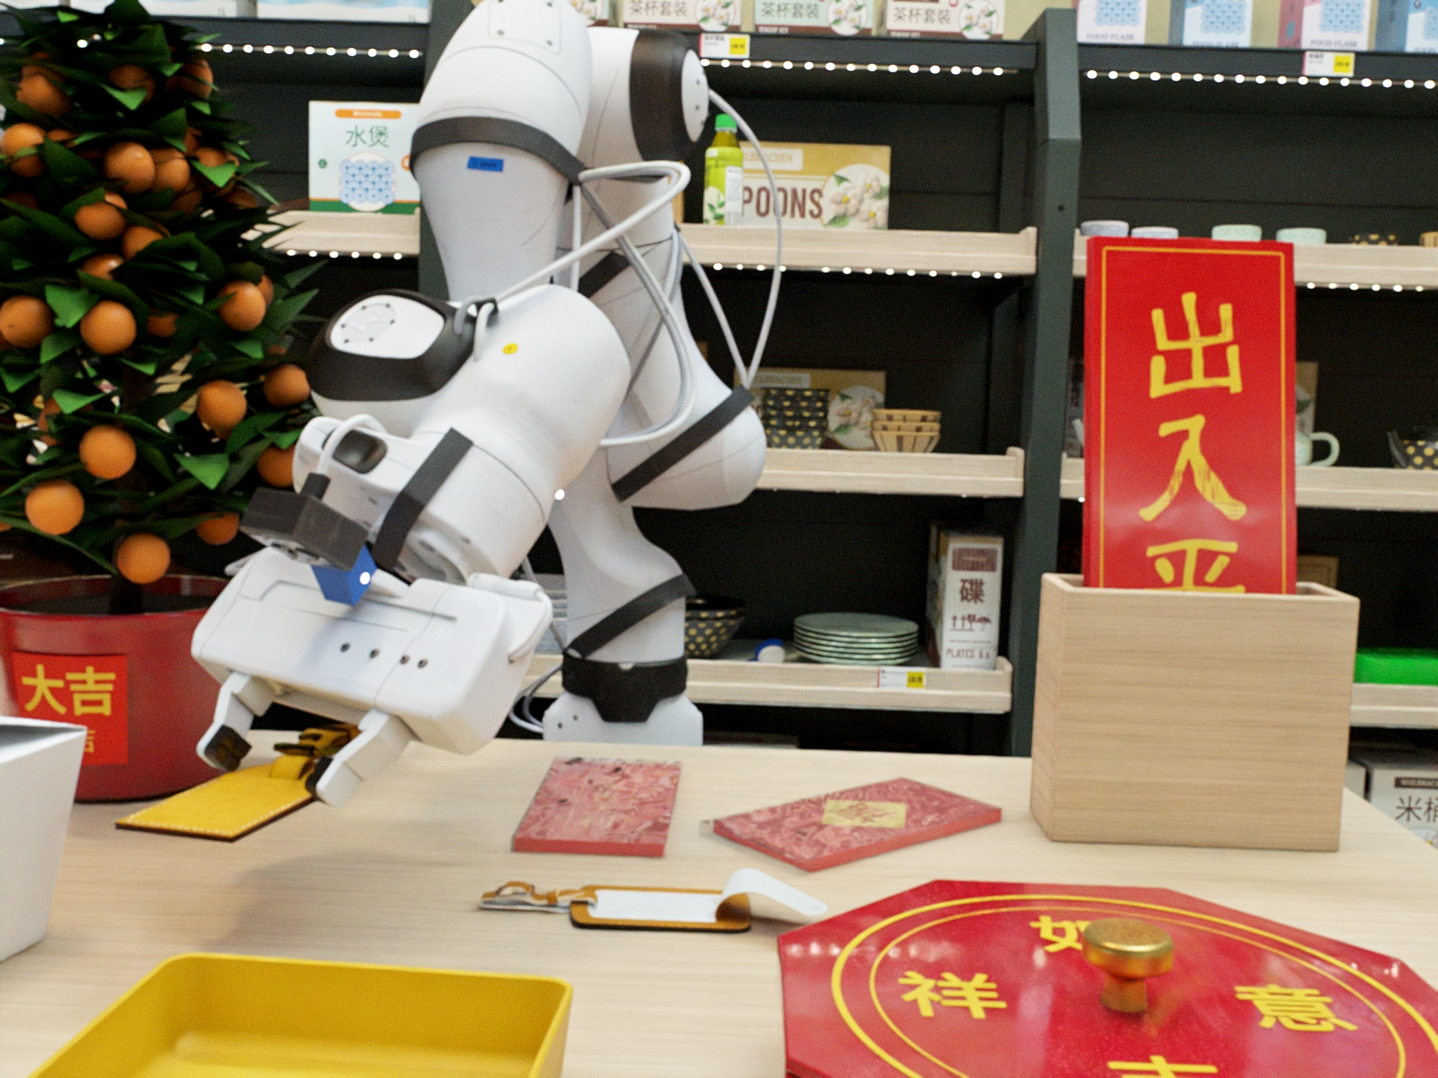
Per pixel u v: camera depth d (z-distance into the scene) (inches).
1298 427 97.12
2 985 25.29
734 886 29.14
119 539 35.97
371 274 101.94
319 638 28.50
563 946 27.81
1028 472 86.20
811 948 23.05
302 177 101.29
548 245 38.46
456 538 29.08
